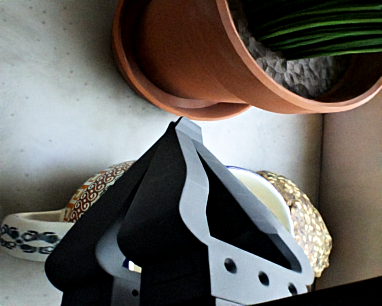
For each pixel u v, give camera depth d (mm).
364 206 319
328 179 348
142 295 94
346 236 330
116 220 112
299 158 343
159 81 255
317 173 356
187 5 177
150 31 229
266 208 130
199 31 176
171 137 142
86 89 250
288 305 76
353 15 155
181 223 89
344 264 329
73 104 246
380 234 307
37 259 161
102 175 210
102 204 125
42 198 236
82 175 248
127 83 262
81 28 249
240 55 168
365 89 213
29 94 233
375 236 310
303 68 216
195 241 89
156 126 274
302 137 345
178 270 91
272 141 328
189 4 176
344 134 339
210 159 146
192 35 181
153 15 225
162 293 90
